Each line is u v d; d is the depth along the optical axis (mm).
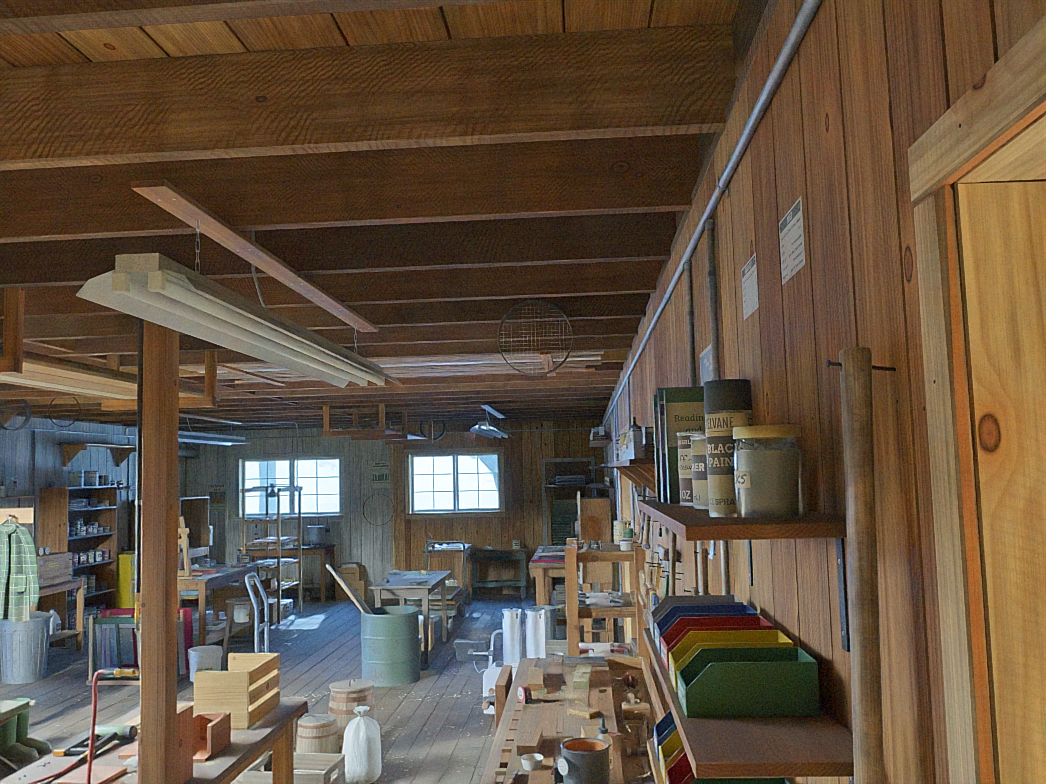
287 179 2646
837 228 1152
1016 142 695
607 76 1975
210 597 13740
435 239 3225
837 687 1219
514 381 7462
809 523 1068
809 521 1092
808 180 1286
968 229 788
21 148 2059
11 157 2059
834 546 1214
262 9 1415
